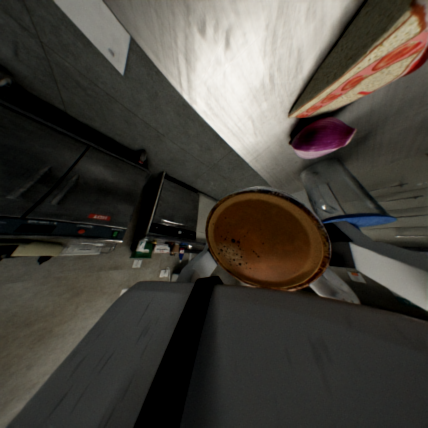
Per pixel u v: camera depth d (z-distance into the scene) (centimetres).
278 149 29.3
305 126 23.4
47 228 78.3
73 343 117.2
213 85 19.5
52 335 113.0
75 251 104.6
